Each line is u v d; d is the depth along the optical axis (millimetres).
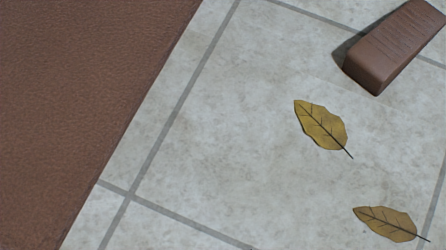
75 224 447
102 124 478
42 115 481
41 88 492
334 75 509
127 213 452
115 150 475
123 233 445
